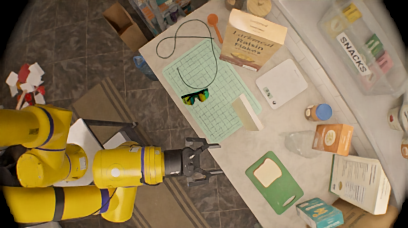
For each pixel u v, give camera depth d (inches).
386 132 16.97
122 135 58.14
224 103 35.13
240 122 35.01
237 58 32.32
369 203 24.27
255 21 23.68
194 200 69.90
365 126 17.17
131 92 71.28
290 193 34.26
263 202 34.59
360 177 27.02
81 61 71.69
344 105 30.86
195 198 69.93
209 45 35.51
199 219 69.51
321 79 32.41
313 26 17.32
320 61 17.79
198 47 35.49
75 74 71.50
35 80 67.86
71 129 37.21
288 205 34.18
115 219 21.47
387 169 17.08
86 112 70.78
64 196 16.97
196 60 35.40
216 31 34.67
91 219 69.49
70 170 32.58
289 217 34.49
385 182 23.02
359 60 14.80
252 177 34.36
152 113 71.01
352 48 14.73
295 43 32.69
